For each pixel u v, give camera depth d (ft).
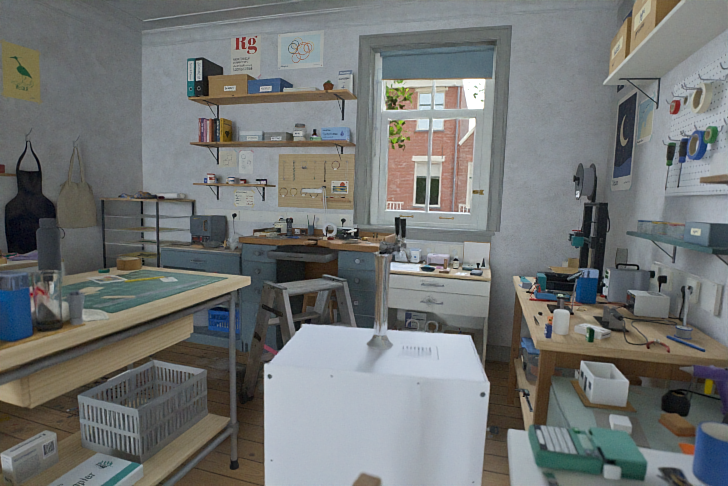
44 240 4.787
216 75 11.866
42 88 10.014
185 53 12.473
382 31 10.769
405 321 10.716
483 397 3.268
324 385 3.422
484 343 8.921
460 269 9.702
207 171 12.650
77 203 11.106
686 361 4.003
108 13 11.095
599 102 9.535
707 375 3.494
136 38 12.544
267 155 12.034
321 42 11.250
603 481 2.410
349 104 11.209
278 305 7.022
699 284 4.990
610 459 2.503
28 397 3.217
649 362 4.159
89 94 11.288
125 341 4.150
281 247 10.311
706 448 2.359
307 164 11.554
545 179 10.035
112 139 12.139
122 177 12.591
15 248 9.631
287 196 11.927
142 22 11.713
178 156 12.894
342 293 7.780
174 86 12.693
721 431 2.481
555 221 10.065
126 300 4.374
